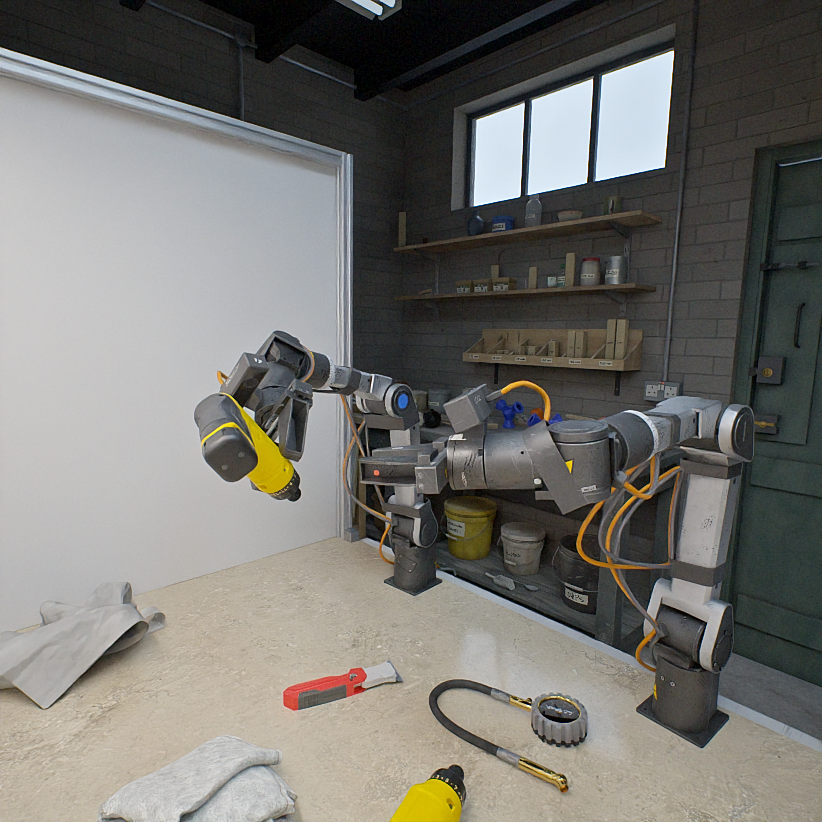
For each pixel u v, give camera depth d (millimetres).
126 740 680
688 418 606
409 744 682
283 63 2710
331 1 2154
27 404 896
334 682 770
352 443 1036
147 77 2297
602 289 2259
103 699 755
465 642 912
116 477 1004
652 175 2275
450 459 537
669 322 2251
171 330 1041
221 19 2479
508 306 2862
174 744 675
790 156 1968
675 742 694
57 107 878
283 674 818
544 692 787
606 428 507
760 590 2218
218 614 988
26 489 909
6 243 853
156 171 990
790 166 2024
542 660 865
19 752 658
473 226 2793
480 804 597
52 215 890
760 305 2081
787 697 2044
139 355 1007
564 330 2620
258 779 562
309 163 1204
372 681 786
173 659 850
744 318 2119
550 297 2676
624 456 534
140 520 1042
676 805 600
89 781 617
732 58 2030
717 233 2117
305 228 1216
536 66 2623
